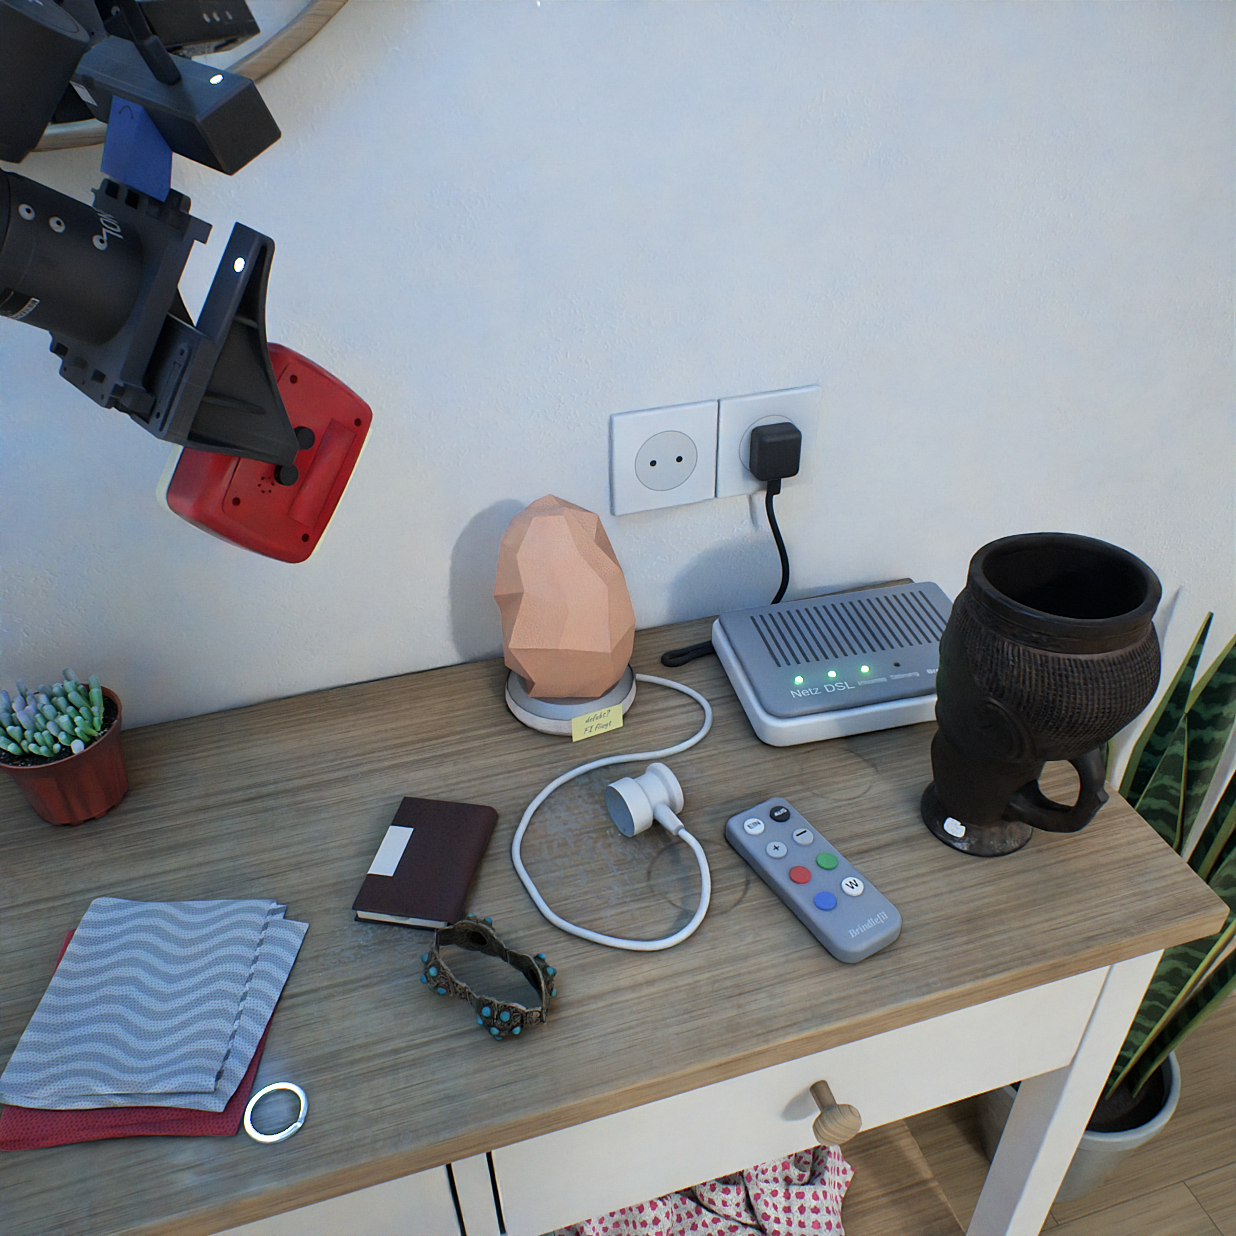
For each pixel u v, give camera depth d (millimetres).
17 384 652
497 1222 638
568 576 714
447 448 759
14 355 642
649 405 787
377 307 689
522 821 704
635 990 602
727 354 782
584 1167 624
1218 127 796
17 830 713
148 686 796
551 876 671
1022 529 969
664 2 638
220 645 794
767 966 614
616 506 817
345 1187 531
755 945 626
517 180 671
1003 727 595
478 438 762
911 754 756
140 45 425
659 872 672
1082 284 839
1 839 706
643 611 894
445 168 654
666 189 701
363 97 620
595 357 753
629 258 720
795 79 686
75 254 436
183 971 608
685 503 834
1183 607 1098
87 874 680
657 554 865
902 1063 666
